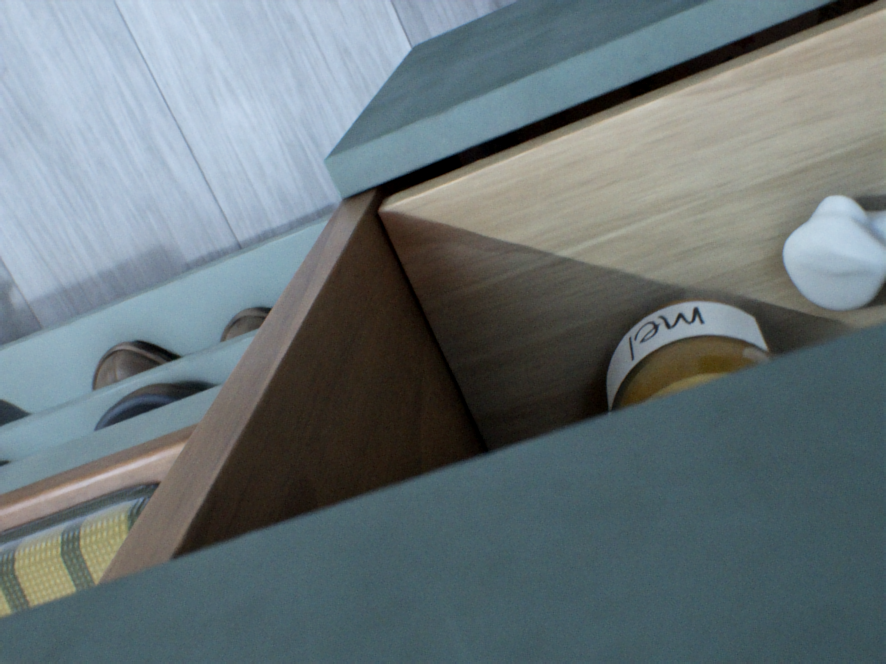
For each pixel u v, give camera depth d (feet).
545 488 0.461
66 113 2.856
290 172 2.861
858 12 1.332
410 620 0.414
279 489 0.889
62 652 0.507
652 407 0.486
